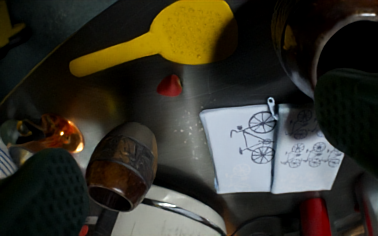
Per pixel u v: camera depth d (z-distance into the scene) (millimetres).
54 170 61
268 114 254
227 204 424
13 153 298
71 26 1062
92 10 990
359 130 55
